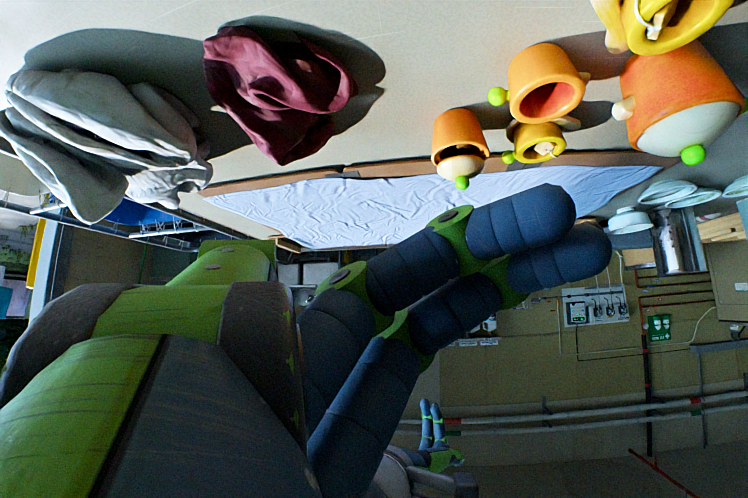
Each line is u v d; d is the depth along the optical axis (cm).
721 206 50.2
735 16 11.9
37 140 22.2
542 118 19.7
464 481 17.6
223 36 15.3
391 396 5.9
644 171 33.3
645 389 266.1
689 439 243.7
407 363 6.7
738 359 247.0
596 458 265.7
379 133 29.5
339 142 31.1
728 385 244.7
